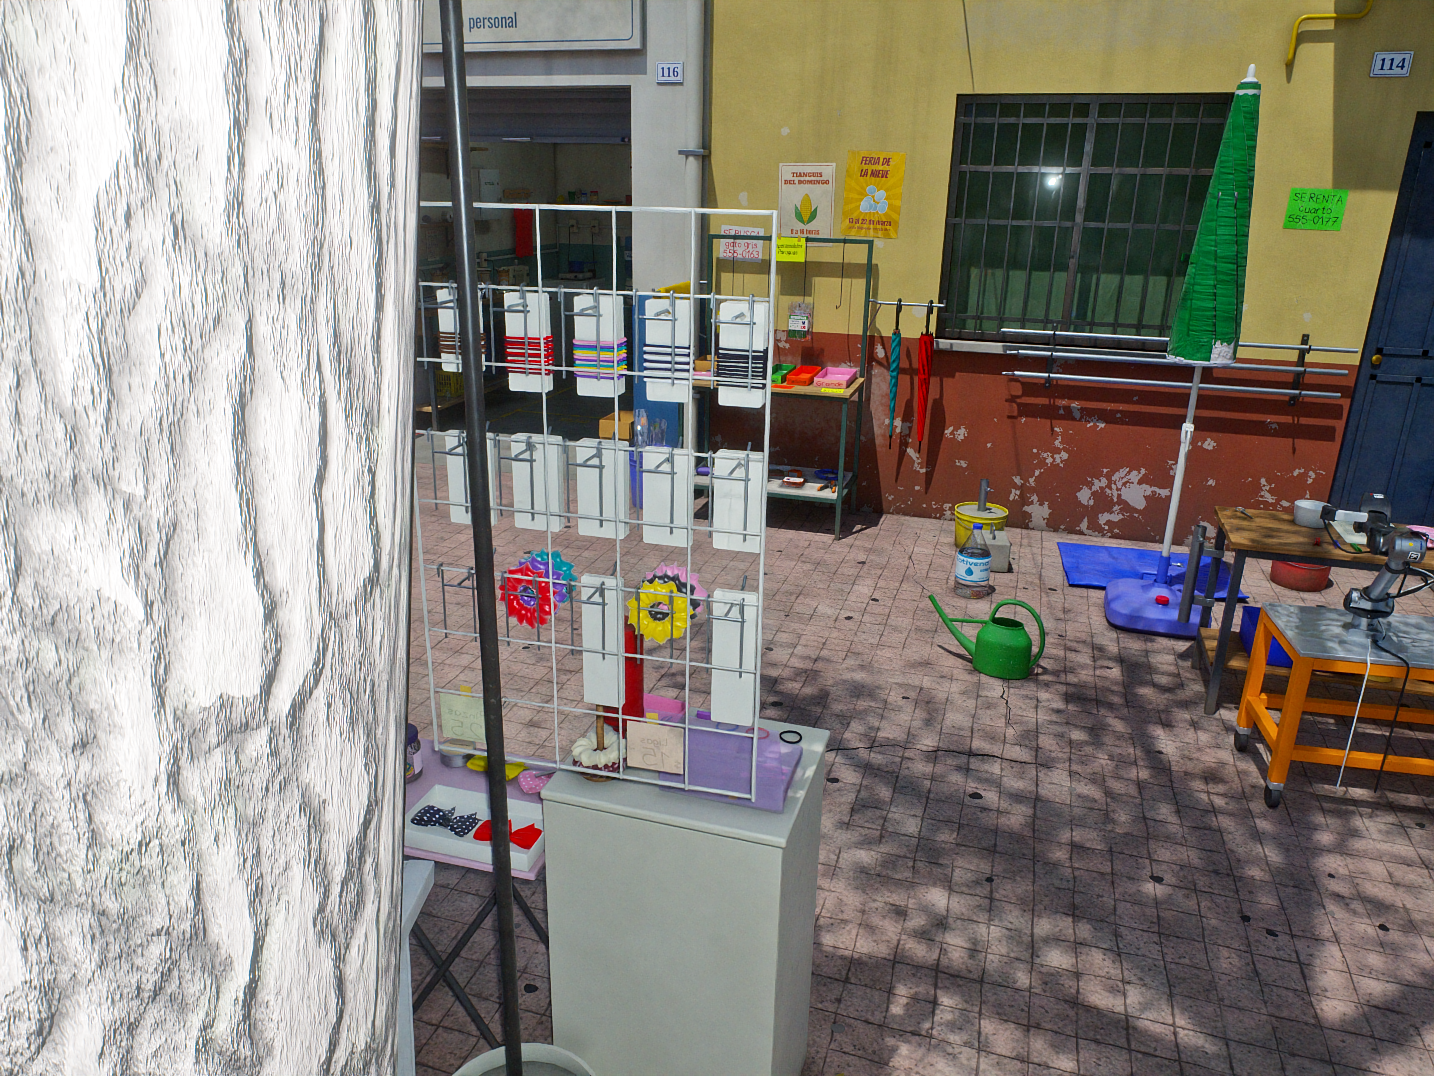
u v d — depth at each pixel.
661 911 1.742
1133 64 4.777
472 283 1.269
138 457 0.216
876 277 5.430
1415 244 4.736
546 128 6.054
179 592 0.233
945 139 5.119
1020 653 3.869
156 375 0.215
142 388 0.213
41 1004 0.237
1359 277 4.775
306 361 0.245
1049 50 4.862
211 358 0.224
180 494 0.226
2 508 0.200
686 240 5.570
